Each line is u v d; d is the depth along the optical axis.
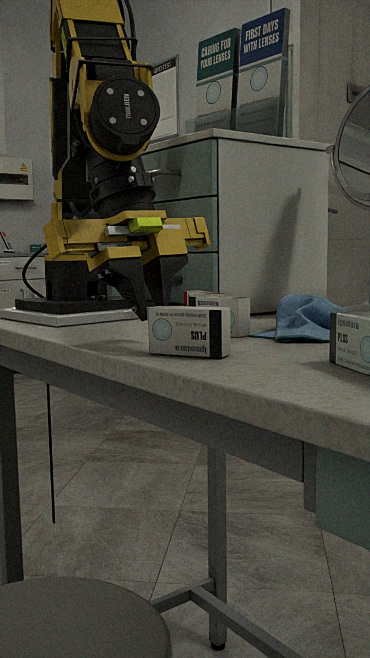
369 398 0.427
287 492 2.217
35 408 3.457
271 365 0.553
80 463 2.550
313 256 1.031
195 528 1.941
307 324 0.704
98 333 0.784
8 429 1.011
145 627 0.688
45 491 2.257
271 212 0.964
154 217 0.613
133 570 1.690
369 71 2.799
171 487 2.279
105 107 0.554
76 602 0.741
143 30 4.969
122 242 0.609
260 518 2.006
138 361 0.582
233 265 0.929
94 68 0.626
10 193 4.748
